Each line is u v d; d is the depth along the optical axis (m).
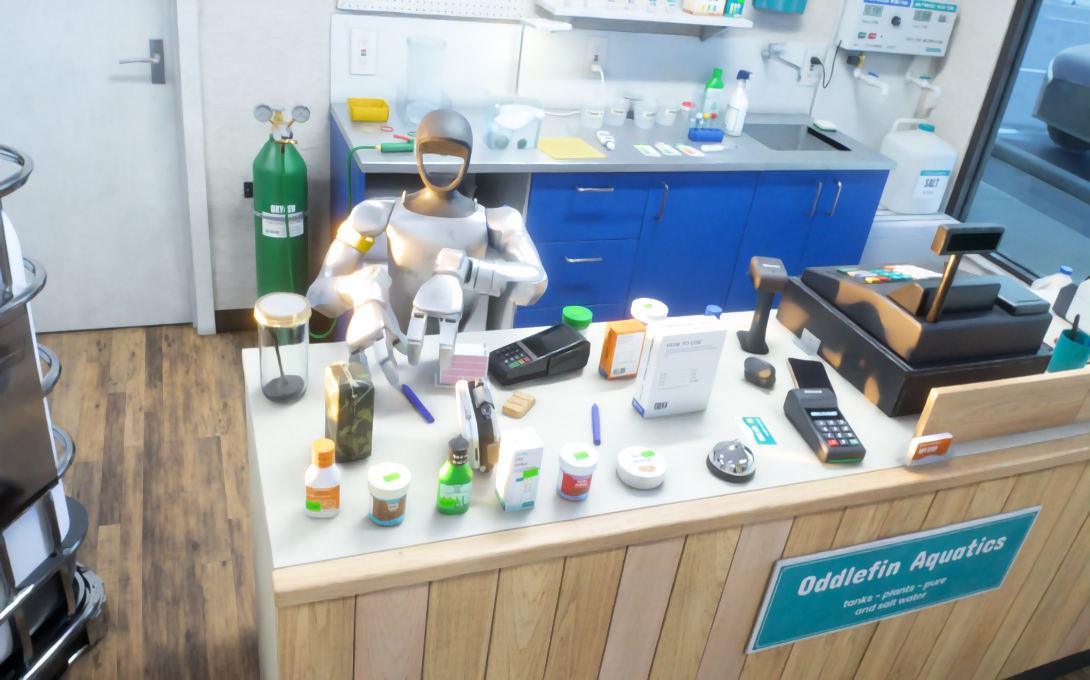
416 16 3.043
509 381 1.658
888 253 3.732
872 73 3.659
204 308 3.293
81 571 2.144
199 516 2.520
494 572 1.339
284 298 1.490
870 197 3.431
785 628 1.694
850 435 1.600
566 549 1.330
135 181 3.062
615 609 1.490
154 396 2.978
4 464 1.646
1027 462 1.676
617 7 3.180
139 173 3.053
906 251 3.765
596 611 1.475
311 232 3.303
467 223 1.780
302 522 1.285
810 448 1.617
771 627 1.675
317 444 1.251
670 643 1.595
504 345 1.796
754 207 3.253
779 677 1.799
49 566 1.863
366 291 1.622
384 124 2.952
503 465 1.346
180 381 3.072
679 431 1.609
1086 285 2.202
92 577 2.136
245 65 2.926
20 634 1.824
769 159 3.172
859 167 3.302
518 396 1.612
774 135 3.650
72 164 2.957
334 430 1.381
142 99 2.936
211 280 3.248
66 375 3.014
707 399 1.669
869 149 3.462
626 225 3.090
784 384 1.805
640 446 1.502
